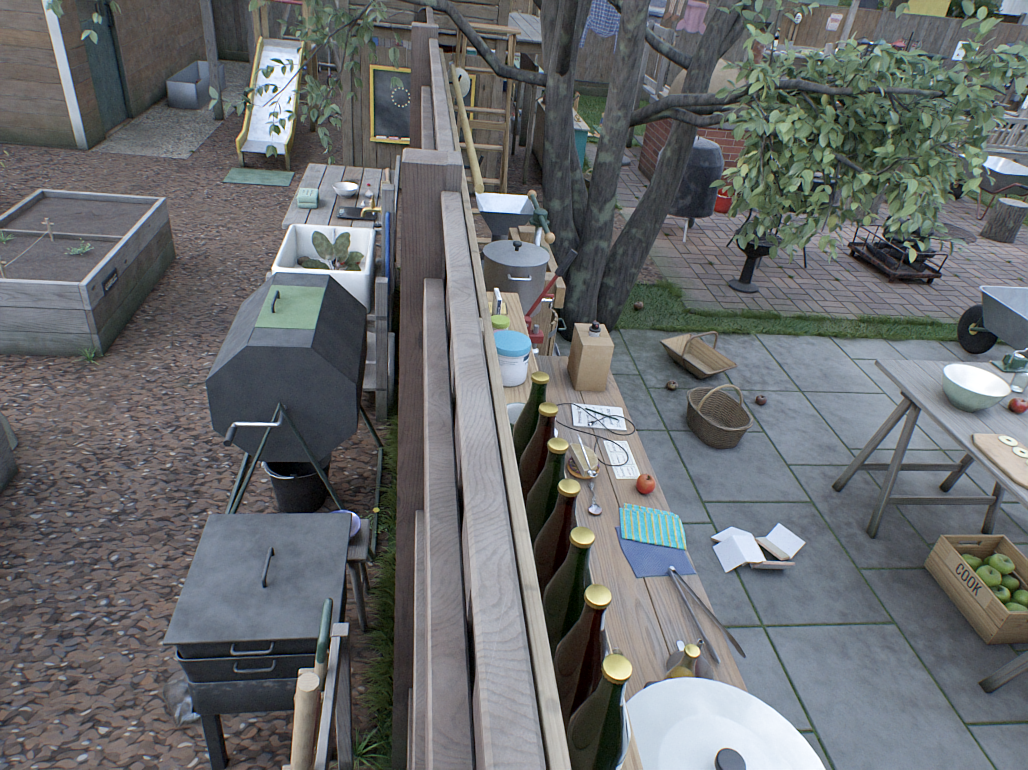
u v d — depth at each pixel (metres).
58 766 2.186
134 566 2.841
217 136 7.975
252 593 1.995
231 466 3.396
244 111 9.033
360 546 2.523
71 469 3.265
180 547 2.946
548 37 4.065
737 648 1.765
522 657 0.467
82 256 4.188
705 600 1.886
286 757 2.274
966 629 3.041
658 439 3.964
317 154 7.837
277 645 1.917
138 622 2.630
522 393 1.612
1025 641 3.000
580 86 12.522
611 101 3.773
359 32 4.097
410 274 1.351
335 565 2.111
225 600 1.966
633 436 2.483
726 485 3.682
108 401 3.718
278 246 5.628
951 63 13.137
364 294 3.407
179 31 9.671
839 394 4.611
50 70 6.647
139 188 6.351
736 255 6.597
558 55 3.821
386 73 6.450
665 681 1.225
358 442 3.653
